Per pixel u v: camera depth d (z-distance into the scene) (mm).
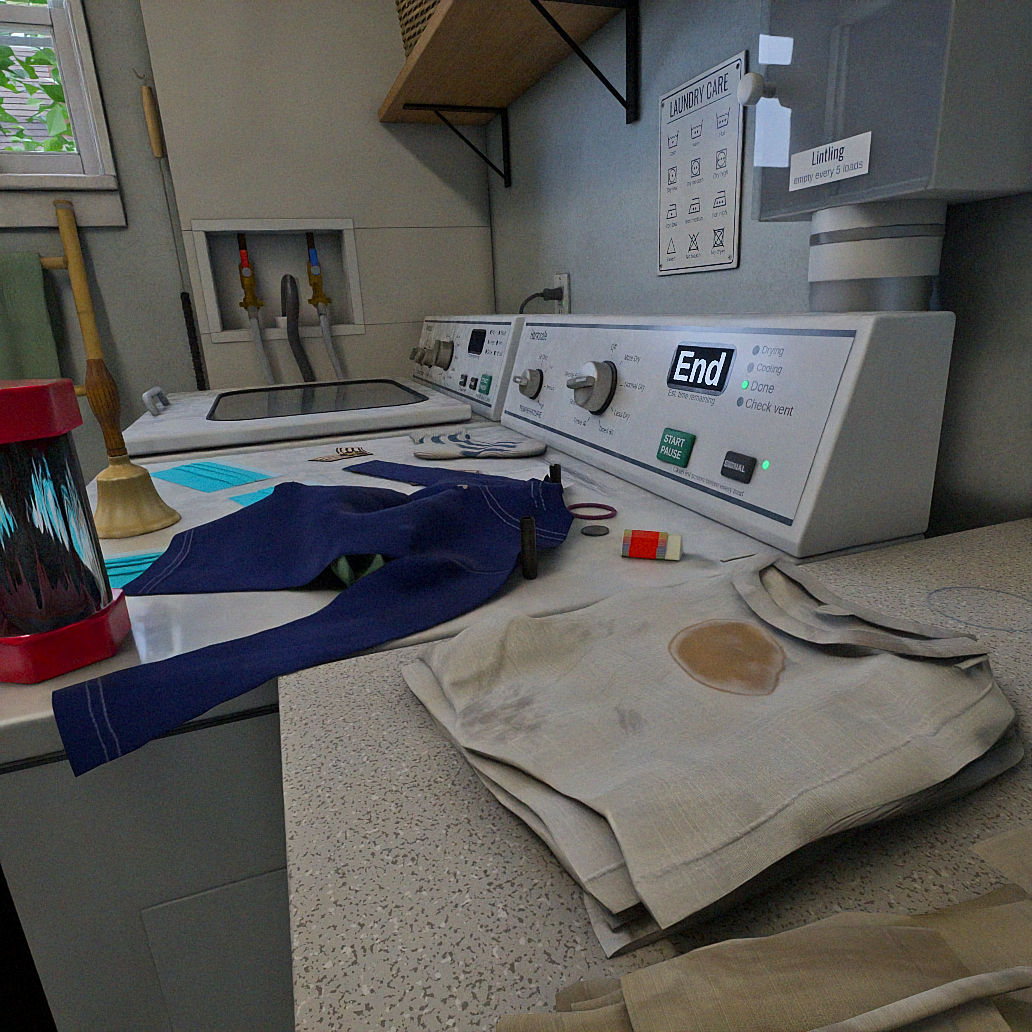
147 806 381
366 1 1572
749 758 251
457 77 1348
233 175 1572
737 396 585
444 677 327
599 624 366
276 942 431
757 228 864
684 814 228
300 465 896
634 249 1148
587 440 823
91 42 1493
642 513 626
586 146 1252
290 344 1685
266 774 401
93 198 1553
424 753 304
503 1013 191
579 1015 162
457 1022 189
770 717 274
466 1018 190
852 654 322
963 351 633
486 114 1620
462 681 326
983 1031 148
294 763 302
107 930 392
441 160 1716
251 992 434
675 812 228
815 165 596
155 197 1606
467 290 1823
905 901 219
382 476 804
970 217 609
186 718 357
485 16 1070
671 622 367
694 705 287
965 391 637
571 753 266
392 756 303
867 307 596
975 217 604
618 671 321
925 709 276
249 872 414
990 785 268
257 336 1630
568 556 530
